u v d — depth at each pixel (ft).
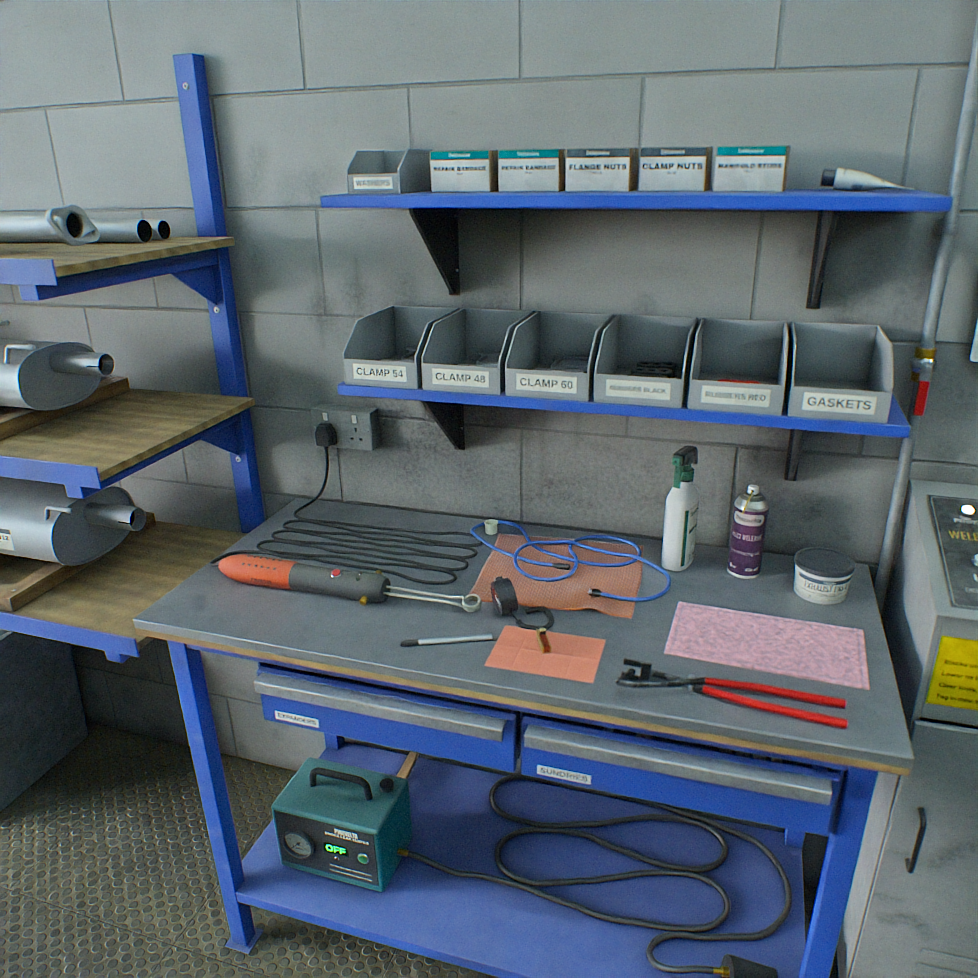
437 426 5.854
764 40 4.340
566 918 5.501
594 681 4.127
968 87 4.014
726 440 5.243
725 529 5.476
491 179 4.652
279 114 5.332
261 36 5.170
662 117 4.641
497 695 4.133
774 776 3.860
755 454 5.219
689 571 5.201
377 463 6.130
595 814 6.385
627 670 4.210
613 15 4.517
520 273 5.244
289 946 5.973
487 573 5.219
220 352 6.031
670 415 4.426
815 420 4.197
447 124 5.027
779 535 5.375
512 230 5.154
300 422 6.204
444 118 5.018
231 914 5.847
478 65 4.839
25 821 7.147
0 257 4.719
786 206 3.860
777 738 3.722
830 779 3.828
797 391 4.186
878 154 4.378
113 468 4.759
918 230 4.457
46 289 4.352
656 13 4.449
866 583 5.011
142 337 6.361
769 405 4.257
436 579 5.160
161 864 6.697
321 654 4.401
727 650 4.339
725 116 4.539
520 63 4.763
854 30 4.196
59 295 4.441
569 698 4.003
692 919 5.471
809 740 3.677
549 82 4.754
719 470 5.333
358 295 5.654
